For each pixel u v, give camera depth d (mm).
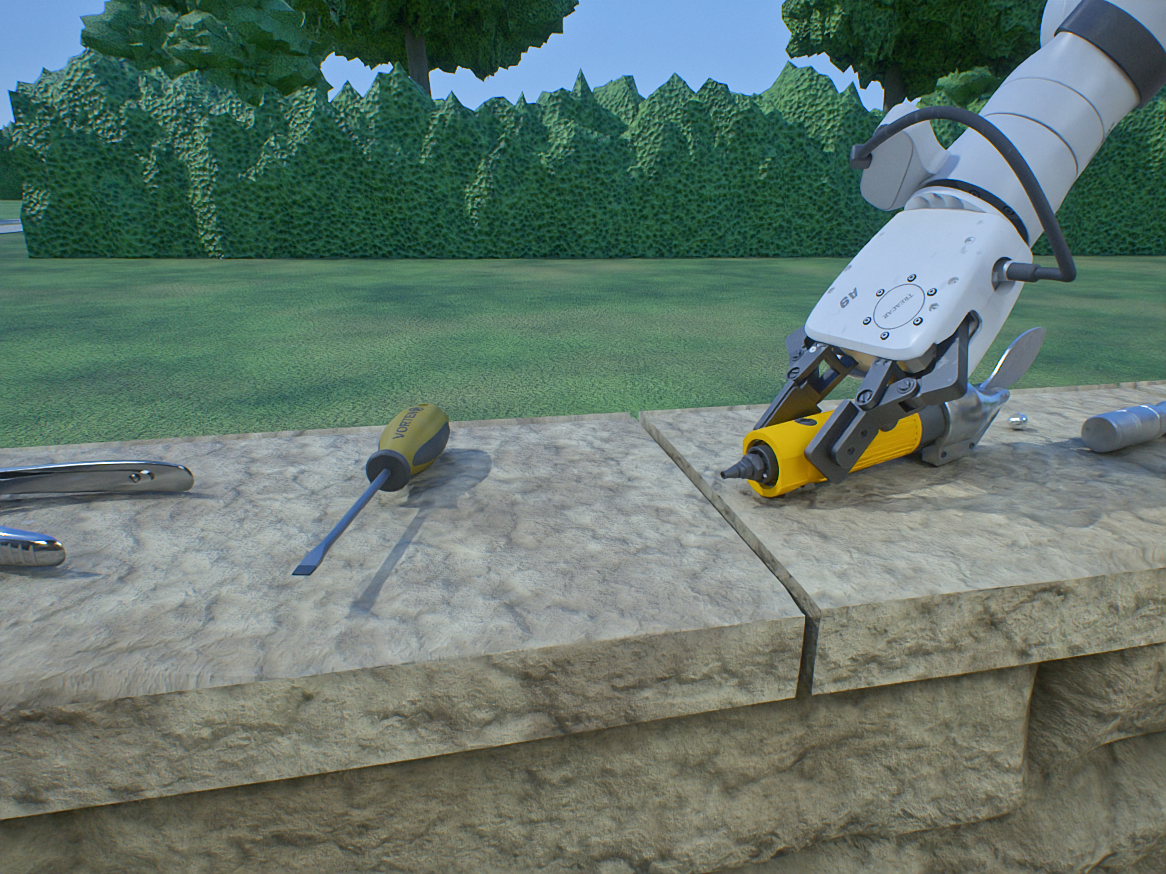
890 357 410
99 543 378
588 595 332
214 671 283
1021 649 359
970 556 371
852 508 425
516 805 351
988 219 410
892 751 393
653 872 366
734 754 367
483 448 524
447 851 346
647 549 377
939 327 396
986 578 352
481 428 568
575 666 303
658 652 310
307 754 288
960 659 352
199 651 292
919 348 397
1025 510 427
